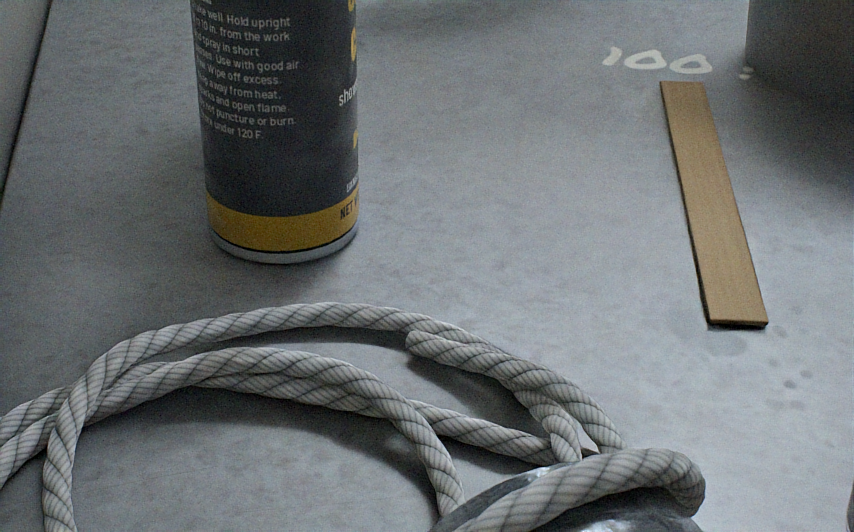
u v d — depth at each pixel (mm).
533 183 642
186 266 575
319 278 568
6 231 598
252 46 524
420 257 584
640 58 766
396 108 710
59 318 541
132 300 553
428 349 510
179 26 802
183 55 766
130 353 492
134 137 678
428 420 476
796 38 711
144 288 560
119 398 484
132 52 769
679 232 604
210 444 476
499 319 544
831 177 650
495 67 757
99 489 455
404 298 556
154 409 492
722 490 458
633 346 529
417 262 580
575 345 529
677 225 609
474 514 314
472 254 586
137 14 818
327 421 487
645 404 498
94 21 808
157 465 466
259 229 567
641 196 632
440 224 608
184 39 786
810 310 552
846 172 655
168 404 495
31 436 464
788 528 443
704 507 451
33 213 612
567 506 304
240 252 578
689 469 335
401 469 465
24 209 615
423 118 700
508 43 786
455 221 610
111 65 753
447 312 548
